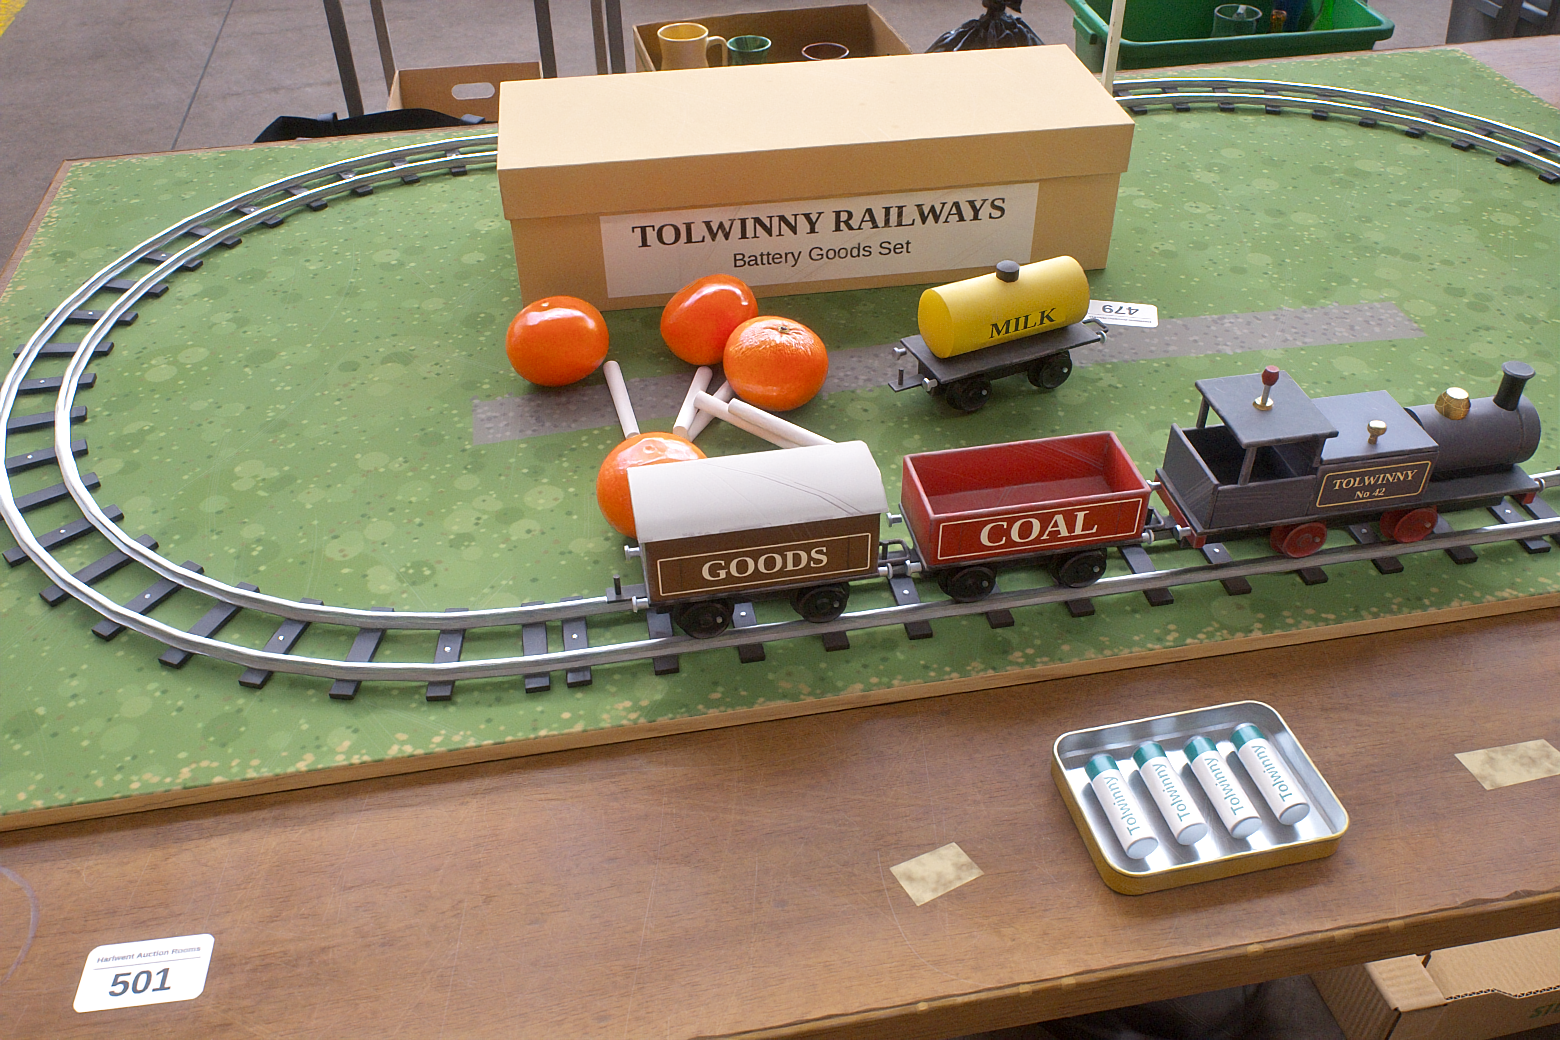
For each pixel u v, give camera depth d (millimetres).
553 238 881
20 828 598
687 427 784
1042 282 792
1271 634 669
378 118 1953
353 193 1070
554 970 541
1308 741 629
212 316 923
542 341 811
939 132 879
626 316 916
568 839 591
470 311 924
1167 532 720
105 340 900
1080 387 841
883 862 580
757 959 544
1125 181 1068
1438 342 876
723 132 884
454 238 1008
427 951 548
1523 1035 1283
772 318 811
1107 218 932
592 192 862
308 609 675
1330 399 688
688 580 622
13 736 626
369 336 900
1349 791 606
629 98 931
